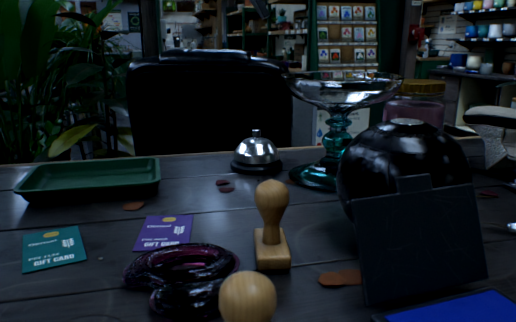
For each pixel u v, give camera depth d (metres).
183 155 0.757
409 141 0.374
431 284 0.318
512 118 0.608
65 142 1.796
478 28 4.913
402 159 0.367
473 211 0.337
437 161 0.365
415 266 0.316
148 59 1.248
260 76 1.209
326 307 0.327
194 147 1.351
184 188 0.589
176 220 0.482
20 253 0.411
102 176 0.631
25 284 0.359
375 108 3.446
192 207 0.522
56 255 0.405
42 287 0.355
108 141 1.977
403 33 3.291
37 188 0.576
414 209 0.320
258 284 0.223
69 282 0.362
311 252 0.412
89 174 0.636
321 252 0.412
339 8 3.117
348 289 0.350
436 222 0.325
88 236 0.446
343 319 0.313
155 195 0.563
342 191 0.410
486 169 0.653
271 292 0.224
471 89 4.986
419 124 0.393
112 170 0.645
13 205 0.530
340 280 0.361
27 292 0.348
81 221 0.483
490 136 0.636
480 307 0.303
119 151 2.123
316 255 0.406
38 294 0.345
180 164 0.701
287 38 5.037
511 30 4.497
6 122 2.623
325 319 0.313
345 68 3.156
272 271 0.373
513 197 0.552
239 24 6.556
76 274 0.374
